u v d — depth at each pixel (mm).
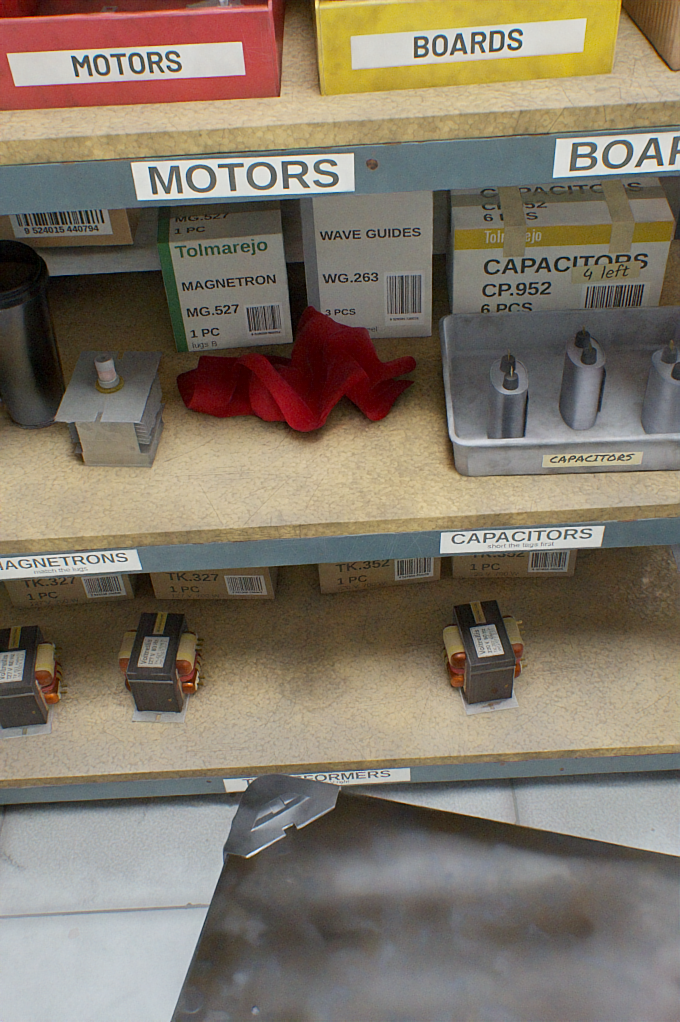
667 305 1204
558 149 745
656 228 1110
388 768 1292
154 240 1311
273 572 1448
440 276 1265
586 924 900
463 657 1289
